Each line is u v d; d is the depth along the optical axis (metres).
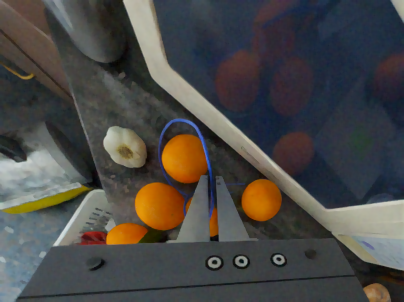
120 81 0.240
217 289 0.069
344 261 0.087
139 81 0.245
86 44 0.203
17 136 0.638
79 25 0.184
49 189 0.757
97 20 0.186
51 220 0.959
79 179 0.771
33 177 0.687
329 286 0.077
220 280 0.072
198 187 0.146
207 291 0.068
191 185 0.284
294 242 0.090
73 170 0.727
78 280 0.064
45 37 0.289
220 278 0.072
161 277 0.069
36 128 0.654
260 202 0.253
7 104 0.841
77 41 0.202
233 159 0.292
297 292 0.073
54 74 0.551
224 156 0.288
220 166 0.290
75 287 0.062
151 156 0.264
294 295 0.072
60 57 0.222
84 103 0.235
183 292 0.067
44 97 0.867
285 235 0.339
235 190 0.302
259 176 0.308
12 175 0.655
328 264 0.085
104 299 0.061
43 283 0.062
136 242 0.226
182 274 0.071
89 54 0.216
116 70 0.237
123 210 0.267
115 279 0.066
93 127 0.242
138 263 0.071
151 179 0.269
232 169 0.295
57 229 0.973
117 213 0.266
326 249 0.090
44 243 0.970
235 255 0.080
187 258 0.076
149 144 0.261
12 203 0.721
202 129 0.274
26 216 0.931
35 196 0.740
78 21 0.181
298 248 0.088
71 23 0.182
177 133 0.267
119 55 0.227
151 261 0.073
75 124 0.913
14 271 0.960
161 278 0.069
